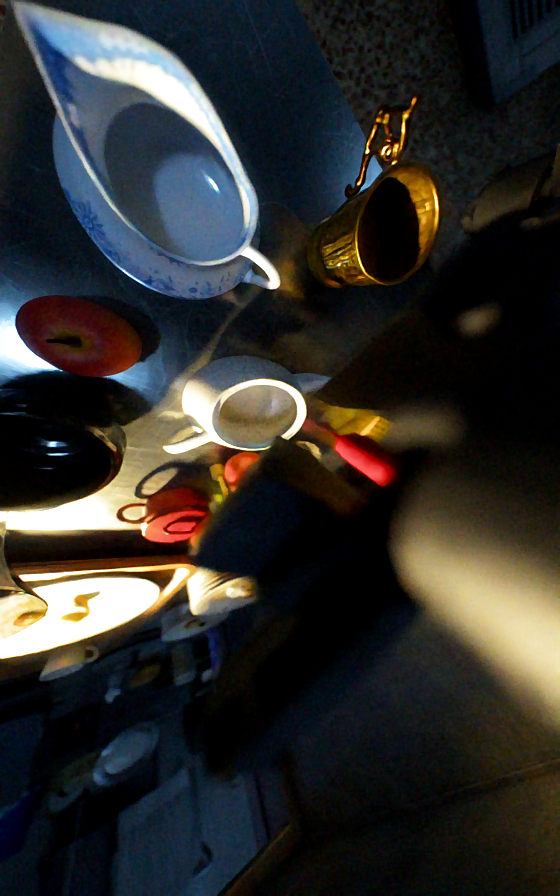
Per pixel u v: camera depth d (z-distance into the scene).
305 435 0.366
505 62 0.684
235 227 0.177
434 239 0.176
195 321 0.213
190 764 2.073
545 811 0.211
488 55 0.686
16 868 1.429
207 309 0.211
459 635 0.332
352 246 0.164
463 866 0.206
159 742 2.053
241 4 0.127
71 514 0.295
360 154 0.184
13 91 0.119
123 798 1.744
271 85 0.148
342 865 0.281
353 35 0.624
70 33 0.080
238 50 0.136
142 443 0.270
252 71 0.142
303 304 0.240
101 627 0.429
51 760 1.454
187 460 0.310
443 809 0.275
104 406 0.230
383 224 0.197
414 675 0.349
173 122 0.134
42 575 0.294
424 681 0.339
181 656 0.734
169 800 1.473
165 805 1.453
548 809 0.211
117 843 1.322
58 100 0.086
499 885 0.180
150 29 0.122
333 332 0.272
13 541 0.288
